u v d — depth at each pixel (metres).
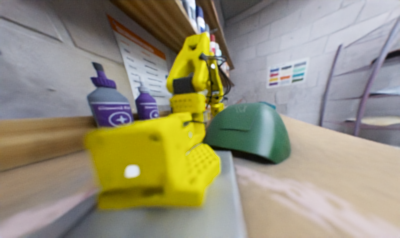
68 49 0.284
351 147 0.199
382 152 0.186
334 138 0.239
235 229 0.066
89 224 0.082
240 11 1.675
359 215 0.094
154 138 0.064
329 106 1.524
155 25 0.417
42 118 0.238
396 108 1.391
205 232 0.065
